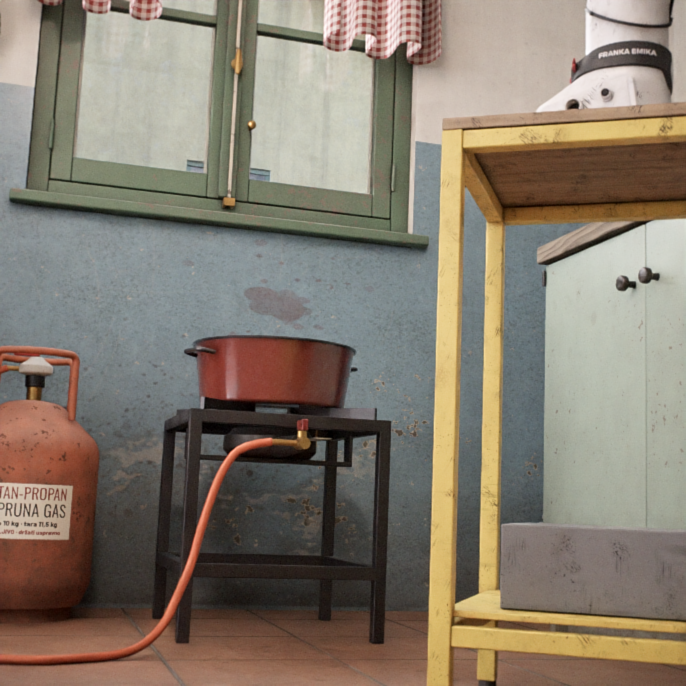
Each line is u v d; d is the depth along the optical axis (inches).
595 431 86.67
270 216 109.19
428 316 111.26
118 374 101.37
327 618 95.16
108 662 66.87
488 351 63.46
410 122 115.11
